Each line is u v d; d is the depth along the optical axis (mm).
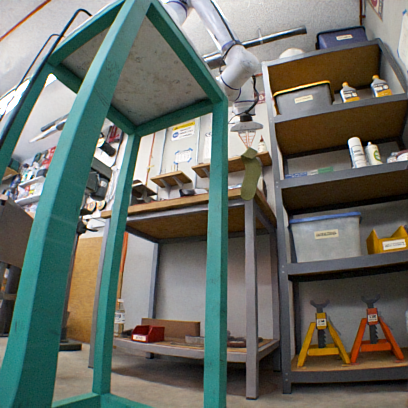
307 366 988
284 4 1647
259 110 2127
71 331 1958
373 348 930
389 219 1427
